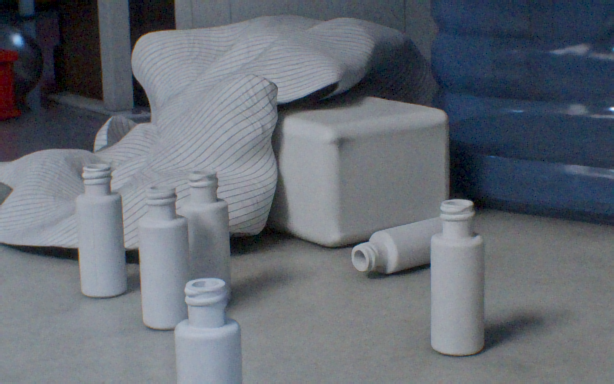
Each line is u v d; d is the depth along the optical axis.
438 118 0.962
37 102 2.516
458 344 0.710
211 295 0.567
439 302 0.710
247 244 0.949
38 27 3.941
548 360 0.704
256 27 1.099
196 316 0.569
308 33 1.044
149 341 0.749
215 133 0.934
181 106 1.011
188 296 0.571
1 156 2.003
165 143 0.961
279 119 0.953
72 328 0.775
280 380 0.685
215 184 0.799
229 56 1.036
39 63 2.512
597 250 0.912
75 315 0.799
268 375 0.693
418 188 0.959
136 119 2.286
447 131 0.968
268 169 0.937
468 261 0.700
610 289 0.824
